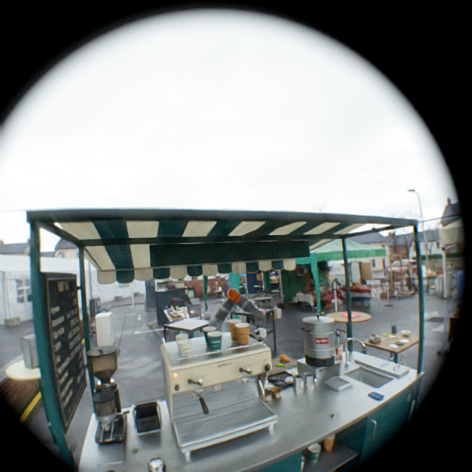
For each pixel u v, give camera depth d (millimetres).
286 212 1128
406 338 2237
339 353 2050
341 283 12826
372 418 1253
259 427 1180
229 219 1022
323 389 1591
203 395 1315
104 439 1132
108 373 1292
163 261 1675
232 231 1779
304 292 8595
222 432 1120
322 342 1704
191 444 1052
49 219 783
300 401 1479
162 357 1394
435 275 8825
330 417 1255
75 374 1137
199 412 1300
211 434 1155
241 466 967
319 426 1191
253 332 4135
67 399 955
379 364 1788
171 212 937
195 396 1299
